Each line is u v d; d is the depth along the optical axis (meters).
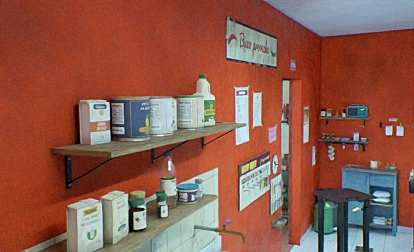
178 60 2.251
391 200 5.732
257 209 3.585
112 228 1.452
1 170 1.282
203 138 2.550
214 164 2.728
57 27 1.467
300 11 4.089
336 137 6.030
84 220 1.353
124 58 1.815
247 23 3.224
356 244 5.248
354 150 5.922
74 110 1.549
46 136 1.433
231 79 2.959
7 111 1.294
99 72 1.669
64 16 1.496
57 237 1.491
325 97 6.063
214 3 2.656
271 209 3.919
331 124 6.051
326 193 3.352
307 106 5.359
